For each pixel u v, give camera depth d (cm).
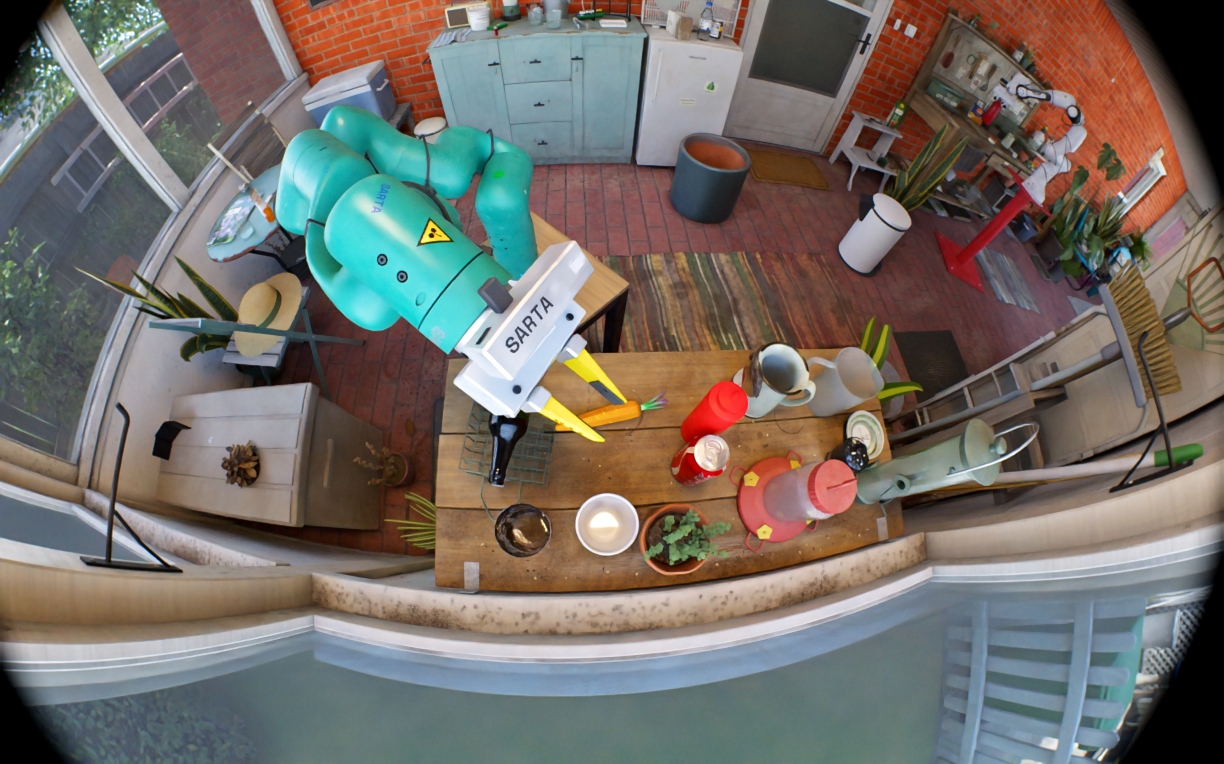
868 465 53.5
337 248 20.6
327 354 154.4
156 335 85.9
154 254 80.7
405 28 139.4
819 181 212.6
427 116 199.9
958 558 39.2
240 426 86.3
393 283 21.6
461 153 53.6
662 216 189.3
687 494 56.2
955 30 98.4
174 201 85.9
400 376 150.3
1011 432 76.0
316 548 103.2
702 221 186.4
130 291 66.0
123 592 13.5
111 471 59.7
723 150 173.9
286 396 90.9
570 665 41.0
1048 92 67.0
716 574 51.0
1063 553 18.8
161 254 82.5
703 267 174.3
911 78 147.9
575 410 61.7
